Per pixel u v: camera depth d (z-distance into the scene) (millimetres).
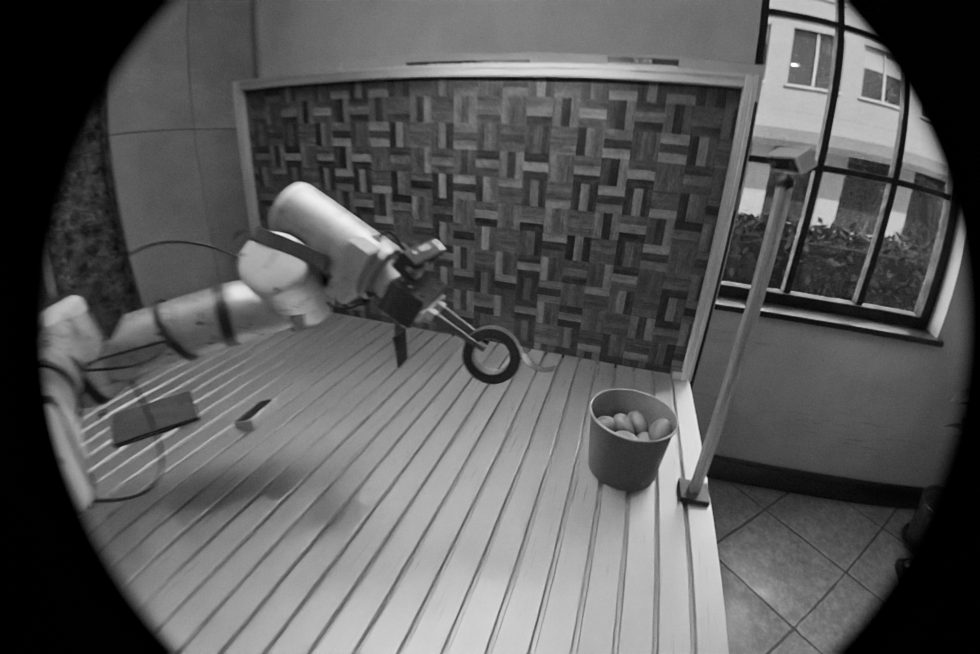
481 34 1626
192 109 1689
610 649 529
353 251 565
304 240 594
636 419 870
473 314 1393
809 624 1314
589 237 1181
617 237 1157
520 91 1086
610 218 1143
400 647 524
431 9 1639
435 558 657
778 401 1836
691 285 1144
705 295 1115
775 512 1849
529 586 619
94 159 1374
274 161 1403
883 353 1609
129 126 1422
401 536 692
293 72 1924
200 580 568
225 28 1728
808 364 1733
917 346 1548
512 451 909
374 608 569
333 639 520
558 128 1095
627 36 1480
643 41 1471
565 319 1299
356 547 664
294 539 665
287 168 1398
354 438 920
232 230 2050
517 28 1579
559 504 777
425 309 608
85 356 549
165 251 1711
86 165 1343
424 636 537
